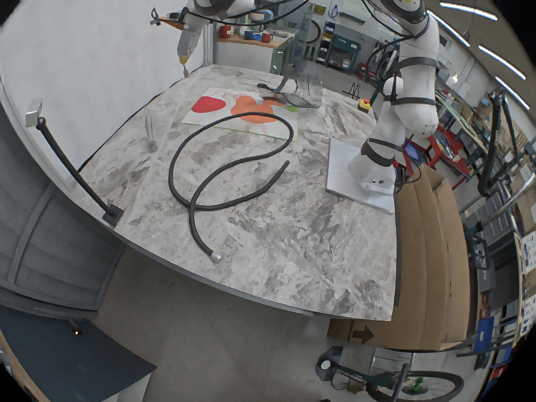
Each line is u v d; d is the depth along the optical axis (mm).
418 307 429
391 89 420
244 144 709
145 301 974
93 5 228
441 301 334
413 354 723
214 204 556
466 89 2372
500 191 842
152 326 890
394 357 814
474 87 2168
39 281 406
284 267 474
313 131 807
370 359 837
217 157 659
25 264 331
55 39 192
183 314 975
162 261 947
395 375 586
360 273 476
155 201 538
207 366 801
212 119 776
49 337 285
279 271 467
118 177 570
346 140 807
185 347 854
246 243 501
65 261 600
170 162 627
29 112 126
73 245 667
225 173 623
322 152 734
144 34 569
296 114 865
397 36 2600
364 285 455
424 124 328
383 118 481
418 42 221
